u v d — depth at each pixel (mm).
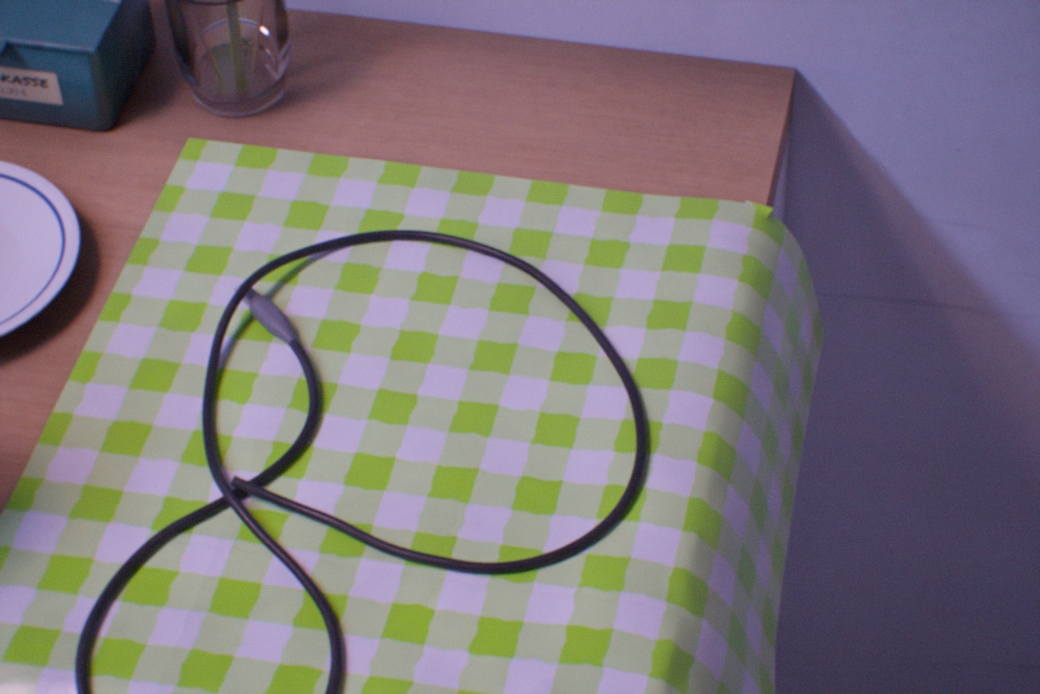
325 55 1312
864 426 1497
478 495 1085
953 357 1433
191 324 1168
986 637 1629
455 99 1282
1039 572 1565
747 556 1099
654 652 1019
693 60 1299
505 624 1033
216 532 1073
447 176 1238
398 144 1258
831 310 1427
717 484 1092
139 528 1076
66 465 1105
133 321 1170
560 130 1262
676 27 1292
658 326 1153
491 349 1149
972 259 1370
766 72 1290
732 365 1138
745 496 1109
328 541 1069
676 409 1112
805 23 1270
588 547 1059
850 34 1268
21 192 1218
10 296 1173
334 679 1006
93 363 1151
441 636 1029
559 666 1013
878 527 1568
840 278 1405
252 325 1166
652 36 1300
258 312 1159
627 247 1196
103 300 1182
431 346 1152
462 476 1093
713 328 1151
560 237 1202
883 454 1513
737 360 1142
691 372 1129
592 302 1170
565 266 1188
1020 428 1467
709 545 1069
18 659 1025
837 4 1256
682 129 1260
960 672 1665
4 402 1136
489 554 1061
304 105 1283
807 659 1694
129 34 1274
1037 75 1261
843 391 1478
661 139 1255
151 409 1129
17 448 1115
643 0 1283
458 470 1096
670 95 1279
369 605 1043
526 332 1156
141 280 1190
